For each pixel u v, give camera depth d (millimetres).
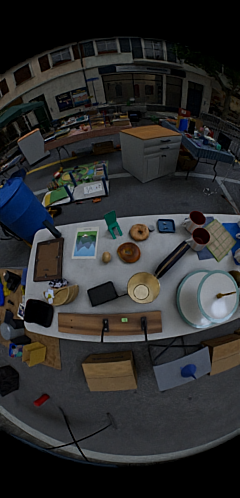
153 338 455
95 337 472
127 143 1598
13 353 814
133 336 465
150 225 638
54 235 638
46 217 1485
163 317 485
